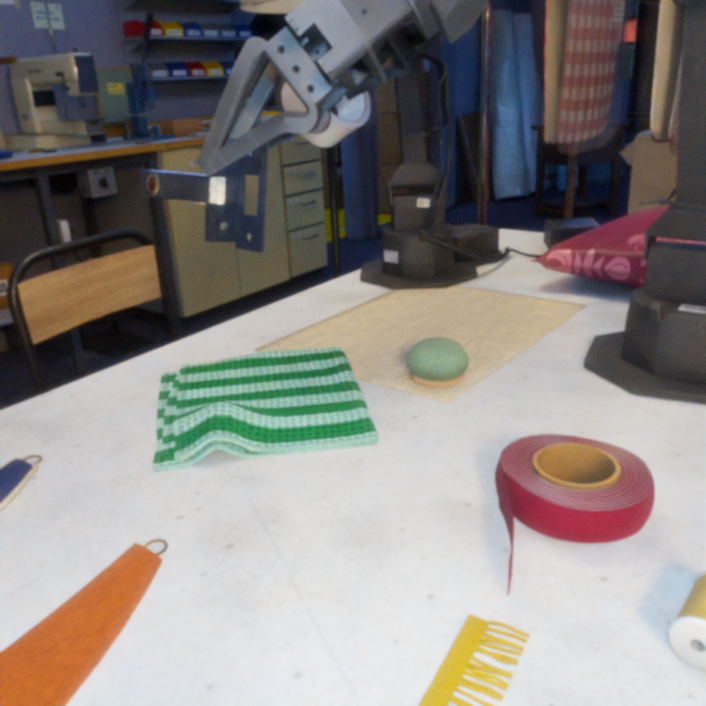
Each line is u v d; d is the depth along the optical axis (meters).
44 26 3.136
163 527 0.560
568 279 1.165
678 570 0.483
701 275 0.746
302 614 0.461
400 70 0.795
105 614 0.462
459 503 0.571
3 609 0.479
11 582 0.505
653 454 0.628
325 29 0.327
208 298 3.394
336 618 0.456
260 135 0.373
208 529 0.554
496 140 6.255
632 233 1.069
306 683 0.407
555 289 1.116
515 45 6.210
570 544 0.515
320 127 0.440
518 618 0.448
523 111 6.474
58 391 0.827
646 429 0.672
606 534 0.501
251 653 0.431
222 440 0.650
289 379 0.804
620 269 1.025
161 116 3.725
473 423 0.701
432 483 0.601
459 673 0.407
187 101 3.843
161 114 3.723
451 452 0.649
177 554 0.526
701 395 0.711
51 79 2.820
